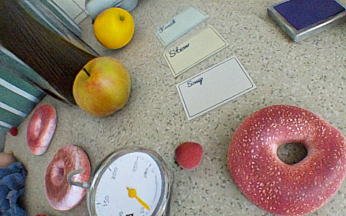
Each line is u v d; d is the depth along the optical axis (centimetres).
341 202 10.0
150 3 32.6
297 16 16.9
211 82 19.4
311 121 11.9
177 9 28.0
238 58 19.4
